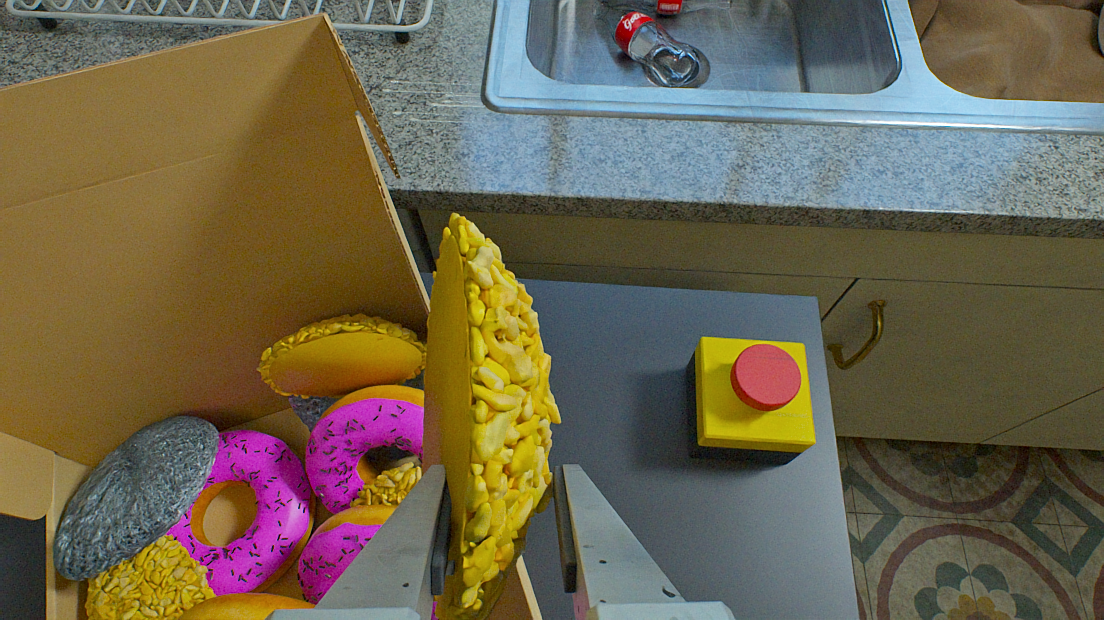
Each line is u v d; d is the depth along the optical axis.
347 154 0.272
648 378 0.465
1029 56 0.750
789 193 0.540
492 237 0.675
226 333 0.351
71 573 0.344
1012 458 1.338
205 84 0.222
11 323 0.288
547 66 0.801
